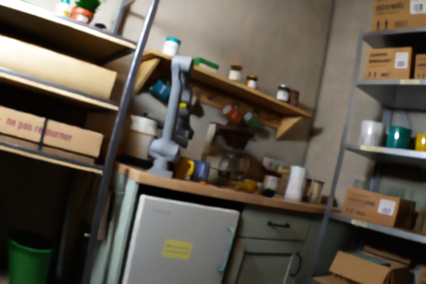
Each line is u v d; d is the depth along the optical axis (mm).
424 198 1817
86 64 1233
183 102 1560
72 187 1695
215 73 1907
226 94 2225
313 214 1902
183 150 2109
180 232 1426
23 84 1160
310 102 2680
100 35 1228
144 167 1634
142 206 1328
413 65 1678
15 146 1084
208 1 2120
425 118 1928
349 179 2311
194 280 1481
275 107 2320
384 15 1849
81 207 1553
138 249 1327
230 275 1613
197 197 1740
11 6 1025
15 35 1449
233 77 2053
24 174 1604
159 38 1966
